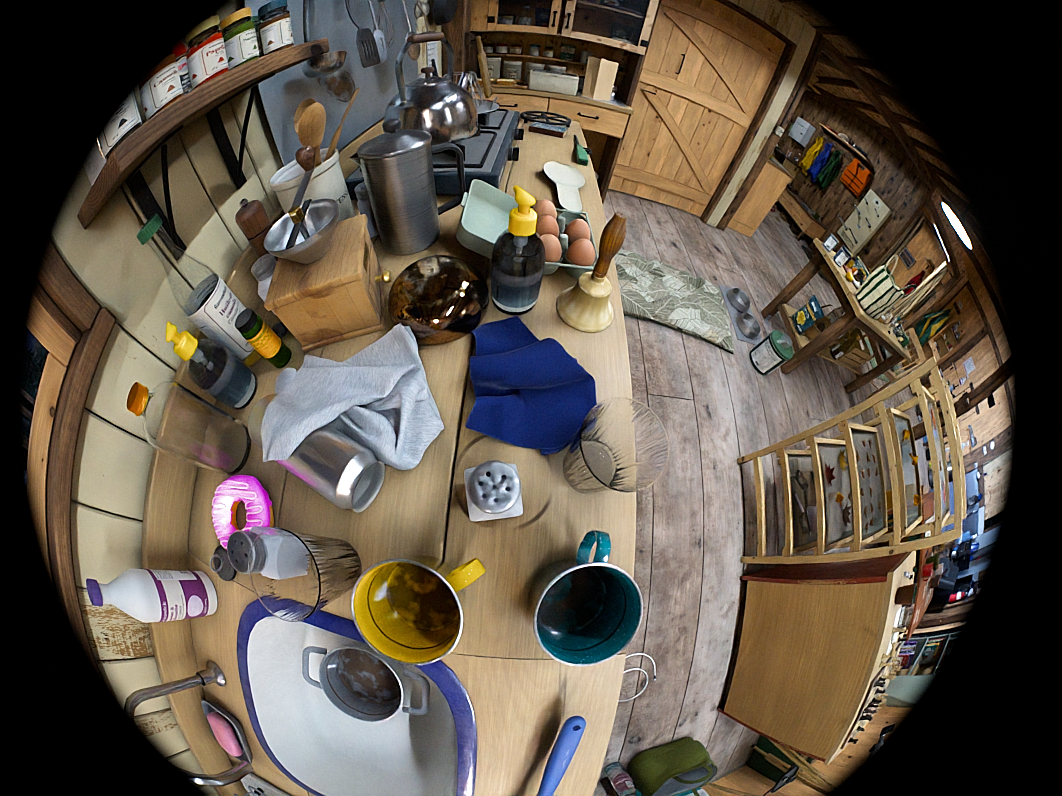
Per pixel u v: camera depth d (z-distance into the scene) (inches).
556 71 42.94
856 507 21.42
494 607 10.31
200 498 10.03
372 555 10.62
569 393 13.75
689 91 43.04
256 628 8.26
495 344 14.28
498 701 8.59
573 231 15.81
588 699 8.75
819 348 48.24
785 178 57.47
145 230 3.68
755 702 23.09
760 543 39.56
